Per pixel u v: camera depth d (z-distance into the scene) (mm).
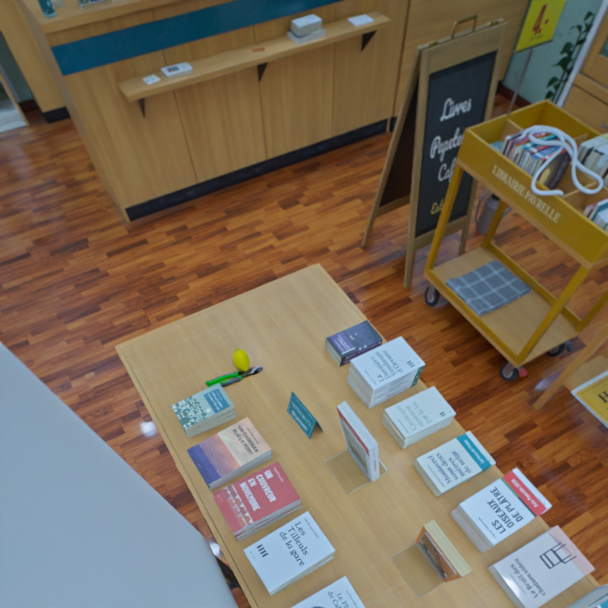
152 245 2611
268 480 985
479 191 2807
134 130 2303
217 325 1267
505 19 2830
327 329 1257
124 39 1991
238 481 985
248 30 2200
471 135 1602
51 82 2961
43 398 398
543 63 2941
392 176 2166
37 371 2217
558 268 2503
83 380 2191
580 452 1995
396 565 964
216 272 2510
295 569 882
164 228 2676
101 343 2292
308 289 1325
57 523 297
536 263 2522
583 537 1824
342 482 1051
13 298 2434
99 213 2740
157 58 2109
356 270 2509
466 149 1650
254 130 2612
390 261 2538
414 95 1786
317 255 2565
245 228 2671
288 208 2748
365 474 1056
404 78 2809
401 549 979
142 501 581
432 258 2124
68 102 2295
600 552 1796
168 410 1143
